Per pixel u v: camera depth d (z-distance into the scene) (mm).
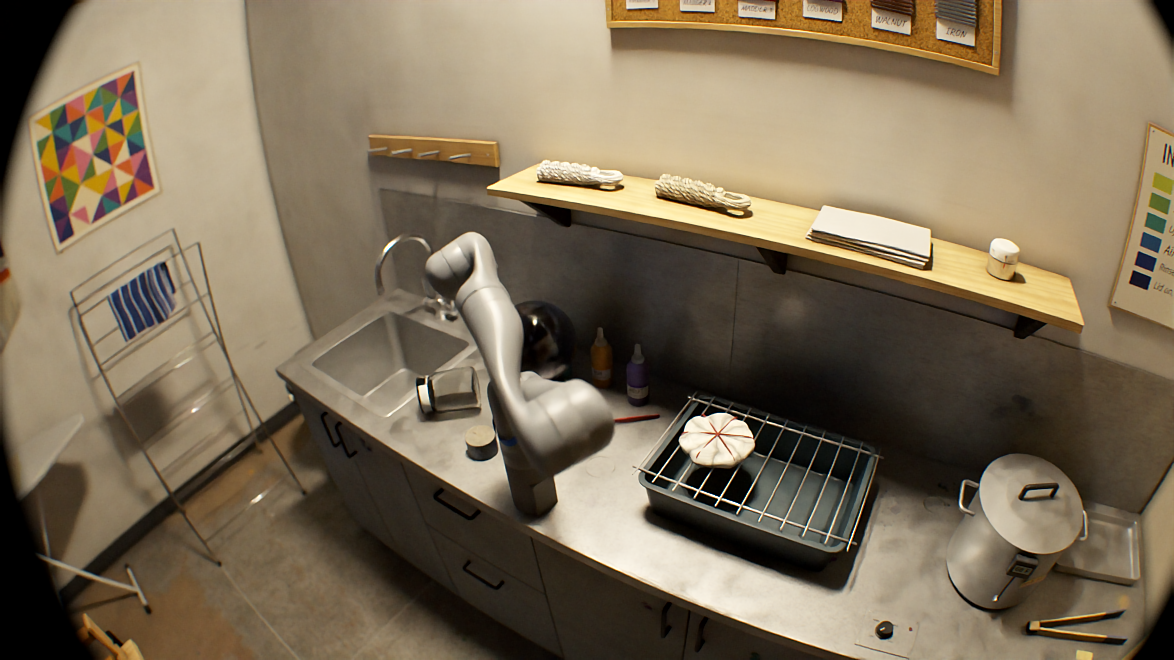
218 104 1983
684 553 1086
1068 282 850
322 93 1841
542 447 627
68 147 1333
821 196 1120
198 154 1972
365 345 1894
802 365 1327
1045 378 977
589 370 1627
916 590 927
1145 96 602
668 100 1199
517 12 1276
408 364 2047
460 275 817
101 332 1686
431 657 1684
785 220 1089
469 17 1354
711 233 1073
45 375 1408
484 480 1277
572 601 1319
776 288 1273
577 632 1419
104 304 1683
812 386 1338
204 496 2247
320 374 1637
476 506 1248
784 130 1095
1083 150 746
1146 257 725
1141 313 771
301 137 2047
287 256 2577
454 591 1817
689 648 1148
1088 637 671
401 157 1727
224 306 2298
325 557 2036
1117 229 758
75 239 1480
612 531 1145
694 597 992
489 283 781
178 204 1947
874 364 1218
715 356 1456
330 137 1930
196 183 2005
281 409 2718
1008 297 812
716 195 1115
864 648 840
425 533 1645
